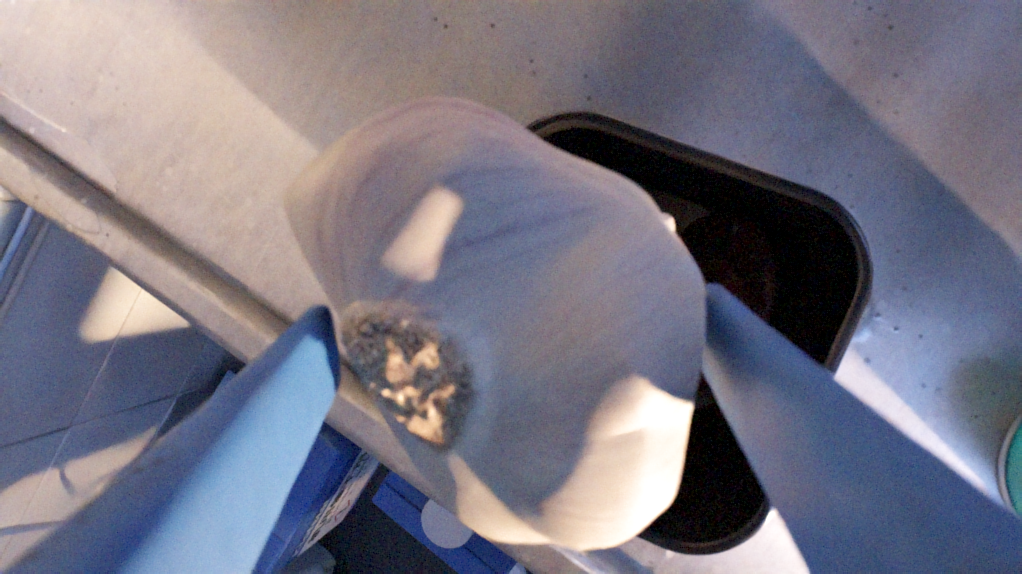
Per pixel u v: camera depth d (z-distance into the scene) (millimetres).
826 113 395
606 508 98
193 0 476
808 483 75
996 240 380
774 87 400
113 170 496
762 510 227
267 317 466
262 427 88
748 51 402
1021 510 376
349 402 445
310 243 109
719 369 109
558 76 426
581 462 96
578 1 421
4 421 829
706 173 245
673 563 426
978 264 383
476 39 435
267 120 469
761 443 90
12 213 675
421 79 444
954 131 382
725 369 105
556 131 243
